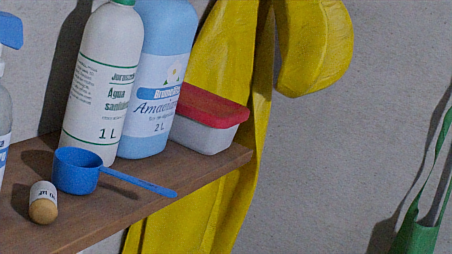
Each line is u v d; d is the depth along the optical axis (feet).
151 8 3.924
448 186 5.631
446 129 5.589
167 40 3.943
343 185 6.127
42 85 3.969
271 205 6.414
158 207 3.742
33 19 3.733
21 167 3.652
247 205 5.603
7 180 3.487
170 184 3.909
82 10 4.066
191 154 4.357
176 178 3.997
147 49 3.919
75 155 3.665
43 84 3.974
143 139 4.059
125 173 3.898
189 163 4.228
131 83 3.819
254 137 5.648
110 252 5.256
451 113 5.558
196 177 4.072
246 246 6.543
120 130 3.878
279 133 6.335
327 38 4.928
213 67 5.239
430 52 5.749
